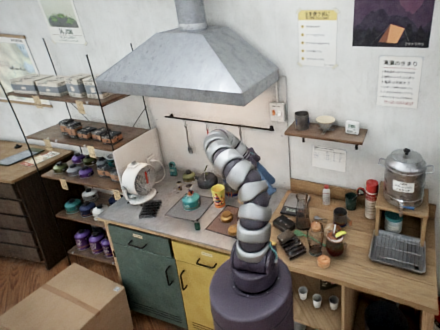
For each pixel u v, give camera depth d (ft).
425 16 5.350
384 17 5.560
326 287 6.785
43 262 9.627
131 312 8.159
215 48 5.793
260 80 5.847
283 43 6.353
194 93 5.625
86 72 8.489
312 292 6.772
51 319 7.085
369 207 6.510
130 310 8.144
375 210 6.540
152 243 6.840
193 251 6.478
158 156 8.486
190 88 5.617
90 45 8.105
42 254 9.498
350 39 5.886
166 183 8.052
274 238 6.245
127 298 7.900
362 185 6.892
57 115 9.494
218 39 6.067
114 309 7.378
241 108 7.205
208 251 6.322
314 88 6.468
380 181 6.712
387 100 6.042
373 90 6.076
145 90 5.982
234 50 6.099
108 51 7.980
